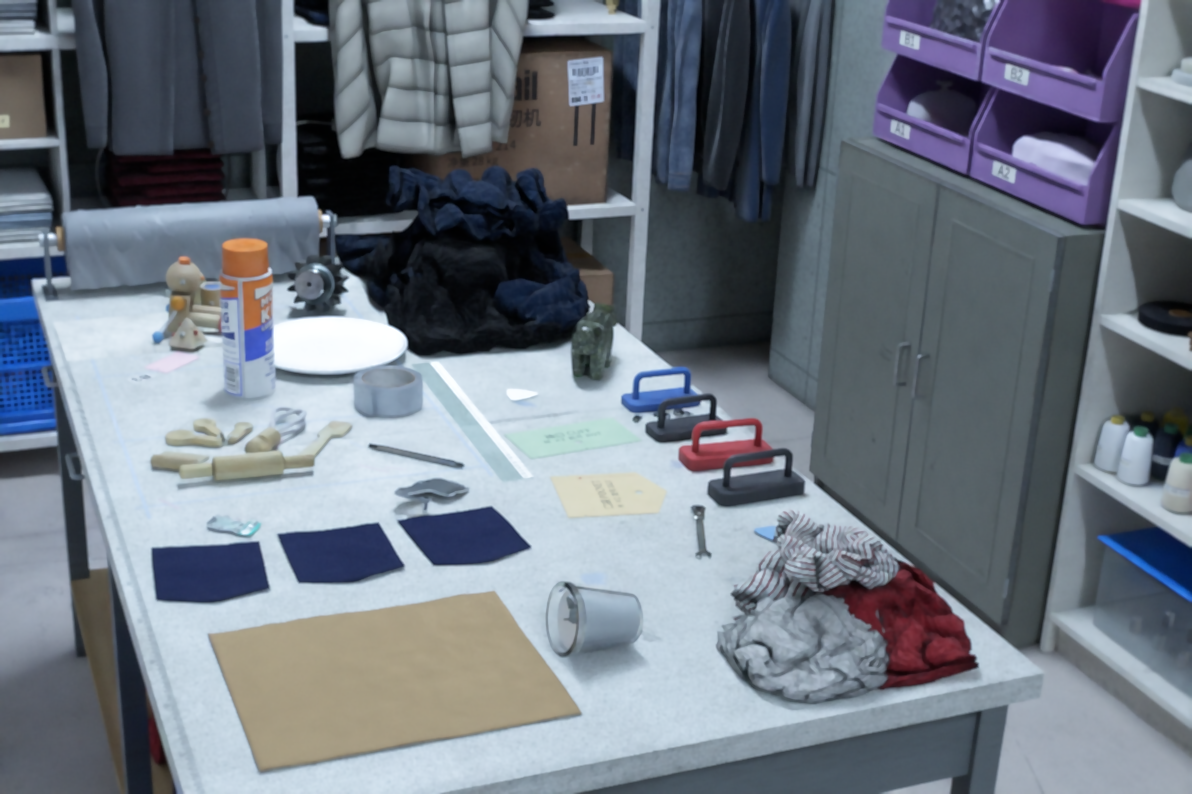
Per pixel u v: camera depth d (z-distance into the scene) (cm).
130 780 260.1
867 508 408.9
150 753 259.9
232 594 207.3
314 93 460.5
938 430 376.2
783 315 501.7
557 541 226.1
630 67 478.4
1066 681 353.1
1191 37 319.2
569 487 242.2
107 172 430.3
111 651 313.2
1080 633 352.2
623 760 179.1
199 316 294.7
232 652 194.7
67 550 335.9
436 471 245.6
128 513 228.3
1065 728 335.8
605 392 278.2
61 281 320.4
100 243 308.4
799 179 471.6
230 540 222.1
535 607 208.7
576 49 444.0
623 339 303.1
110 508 229.4
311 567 215.6
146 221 311.6
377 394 263.0
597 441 258.5
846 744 196.0
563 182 452.5
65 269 446.2
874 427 401.9
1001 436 354.0
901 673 196.3
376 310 312.2
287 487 238.3
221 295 264.1
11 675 337.2
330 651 195.9
